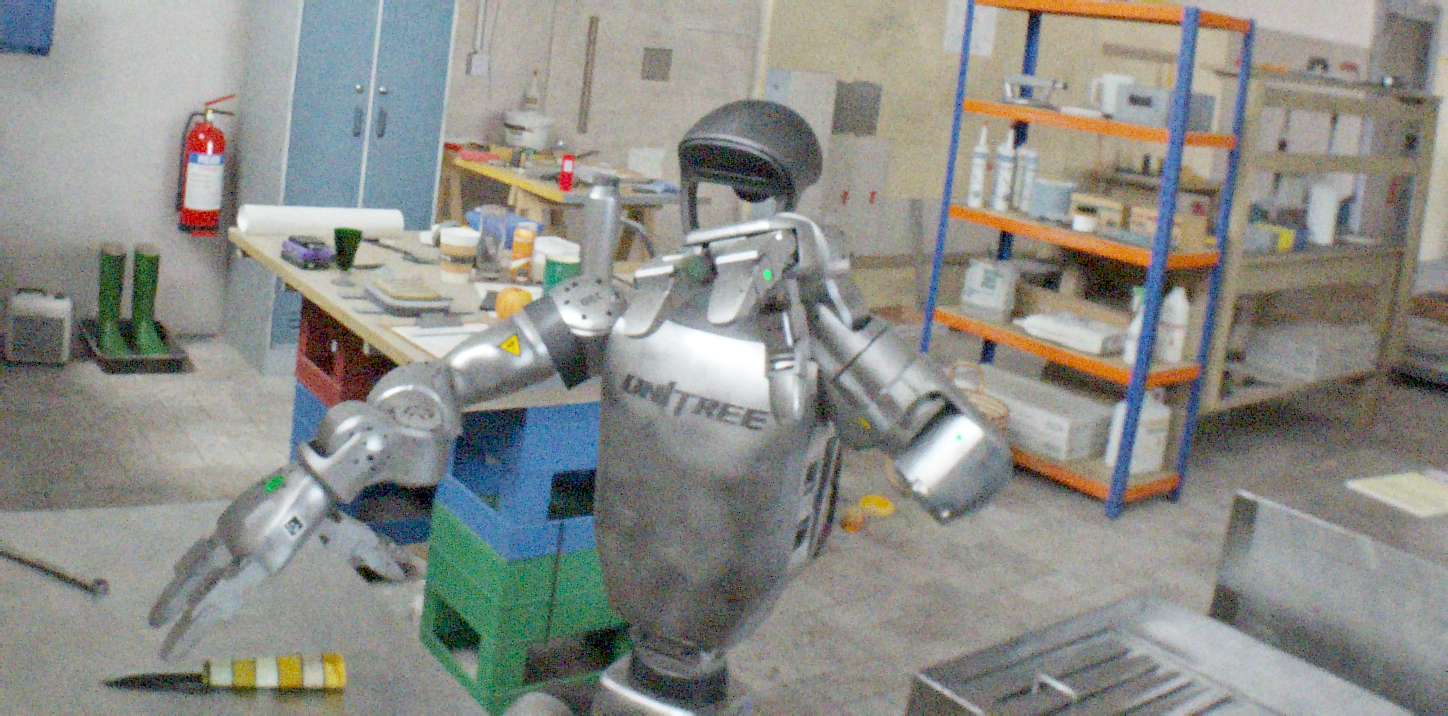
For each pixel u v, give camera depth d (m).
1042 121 3.961
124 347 4.222
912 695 1.641
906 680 2.546
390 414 0.975
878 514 3.508
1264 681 1.702
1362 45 8.993
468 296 2.725
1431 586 1.611
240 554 0.878
